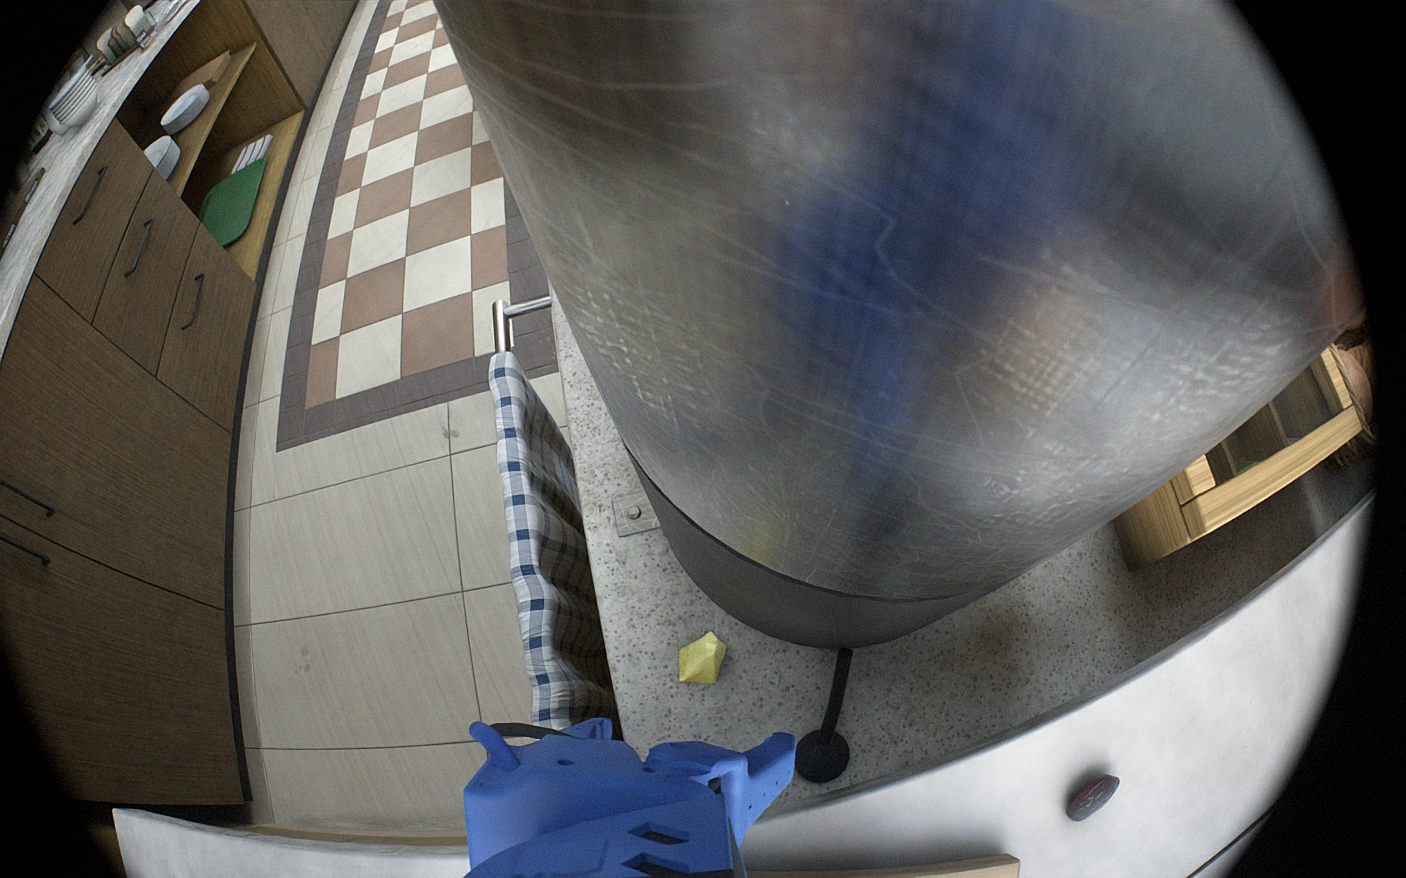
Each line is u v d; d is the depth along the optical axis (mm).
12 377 622
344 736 1143
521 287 1549
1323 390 274
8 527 572
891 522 117
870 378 76
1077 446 75
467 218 1680
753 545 175
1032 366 61
